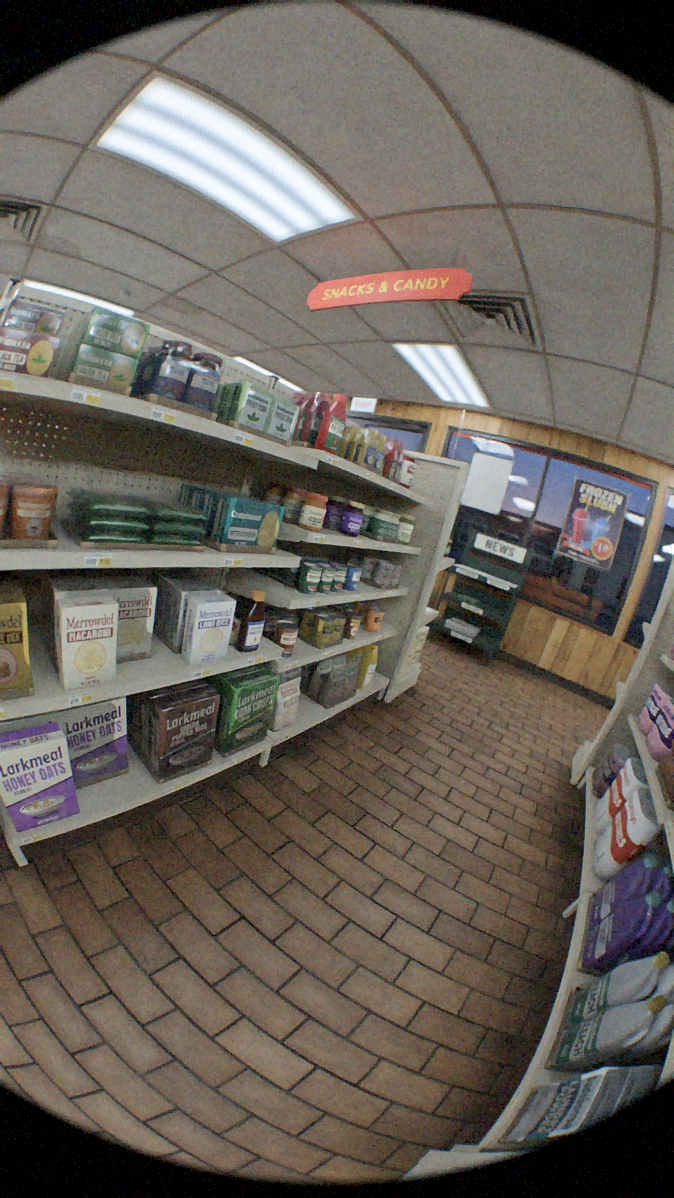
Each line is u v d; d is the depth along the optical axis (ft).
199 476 3.553
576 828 3.814
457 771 4.912
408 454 5.027
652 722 3.512
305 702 4.972
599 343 4.384
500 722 6.740
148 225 3.683
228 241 4.394
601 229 1.960
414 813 3.905
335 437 3.536
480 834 3.663
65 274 4.943
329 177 2.607
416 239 3.672
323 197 3.046
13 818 1.613
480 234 3.108
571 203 1.813
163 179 2.484
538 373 6.624
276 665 3.897
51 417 2.147
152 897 2.046
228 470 3.814
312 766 4.381
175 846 2.646
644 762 3.020
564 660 9.637
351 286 4.648
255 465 3.911
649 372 4.268
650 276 2.196
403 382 10.377
